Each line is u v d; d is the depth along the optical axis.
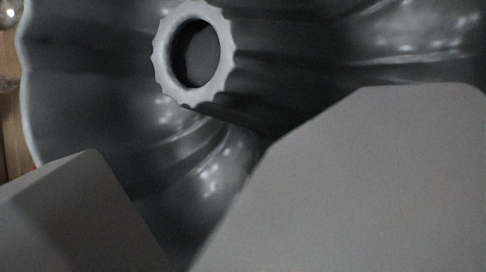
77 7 0.230
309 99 0.188
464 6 0.175
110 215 0.085
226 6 0.147
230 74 0.144
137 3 0.259
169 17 0.156
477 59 0.166
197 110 0.166
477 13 0.170
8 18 0.329
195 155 0.269
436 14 0.185
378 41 0.197
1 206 0.060
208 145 0.265
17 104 0.388
